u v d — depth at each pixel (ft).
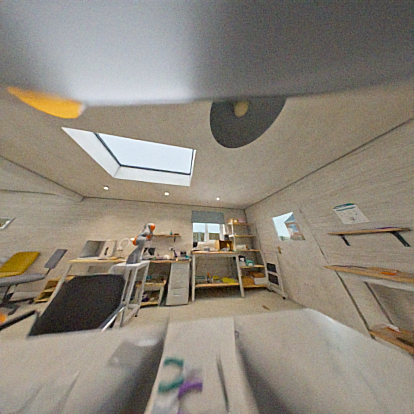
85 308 2.138
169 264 8.235
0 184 7.776
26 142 4.394
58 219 8.316
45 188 7.021
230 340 1.129
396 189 3.482
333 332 1.259
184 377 0.793
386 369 0.889
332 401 0.700
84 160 5.312
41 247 7.313
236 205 11.081
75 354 0.960
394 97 2.867
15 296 6.041
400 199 3.403
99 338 1.123
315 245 5.458
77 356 0.943
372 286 3.759
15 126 3.783
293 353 1.006
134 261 4.999
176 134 3.954
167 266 8.146
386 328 3.137
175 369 0.860
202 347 1.047
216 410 0.653
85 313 2.100
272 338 1.162
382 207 3.700
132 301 5.921
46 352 0.972
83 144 4.619
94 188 8.098
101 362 0.900
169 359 0.909
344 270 3.520
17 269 6.407
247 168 5.653
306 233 5.901
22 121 3.619
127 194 9.010
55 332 1.888
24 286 6.310
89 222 8.620
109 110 3.270
